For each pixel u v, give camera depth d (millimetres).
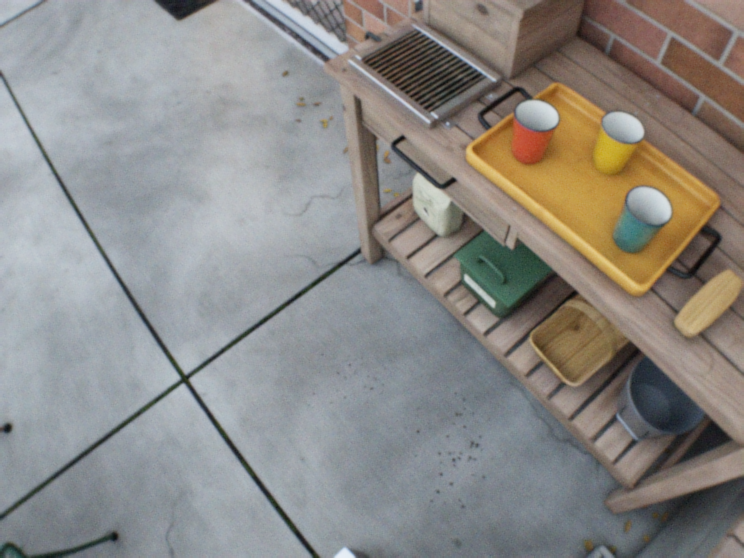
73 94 2372
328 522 1500
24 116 2350
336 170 2067
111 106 2310
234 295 1844
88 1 2742
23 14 2777
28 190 2116
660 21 1010
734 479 1249
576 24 1134
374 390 1674
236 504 1531
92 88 2380
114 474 1578
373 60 1134
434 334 1749
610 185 978
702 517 1225
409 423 1622
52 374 1736
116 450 1613
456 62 1127
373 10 1811
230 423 1643
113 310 1838
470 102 1088
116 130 2237
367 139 1355
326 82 2292
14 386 1720
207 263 1906
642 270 895
